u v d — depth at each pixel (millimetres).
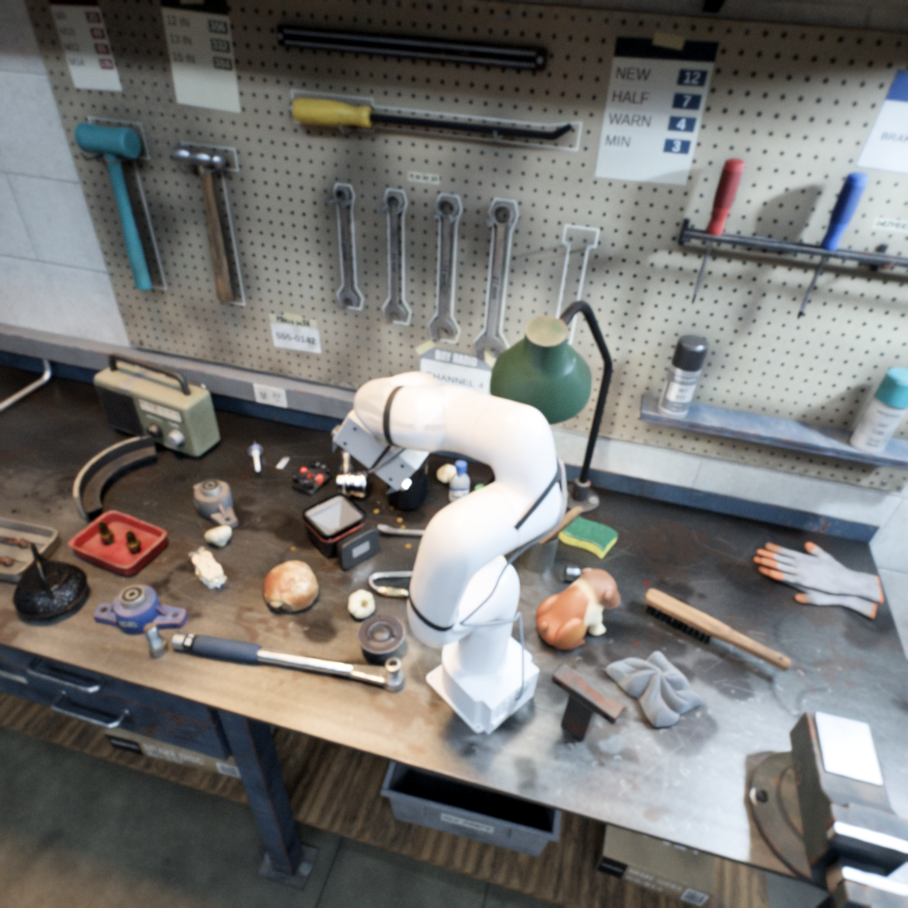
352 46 1063
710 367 1252
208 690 1046
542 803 936
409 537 1338
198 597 1191
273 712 1022
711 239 1067
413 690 1065
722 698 1081
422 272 1290
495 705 968
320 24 1068
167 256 1426
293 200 1269
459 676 1004
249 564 1260
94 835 1687
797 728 963
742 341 1205
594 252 1177
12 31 1231
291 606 1158
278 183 1255
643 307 1215
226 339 1524
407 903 1603
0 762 1821
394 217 1223
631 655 1139
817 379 1211
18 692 1322
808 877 863
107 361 1630
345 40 1060
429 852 1490
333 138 1175
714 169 1046
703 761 994
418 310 1344
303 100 1116
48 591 1087
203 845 1682
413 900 1608
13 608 1152
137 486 1419
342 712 1028
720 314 1185
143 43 1161
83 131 1239
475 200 1176
